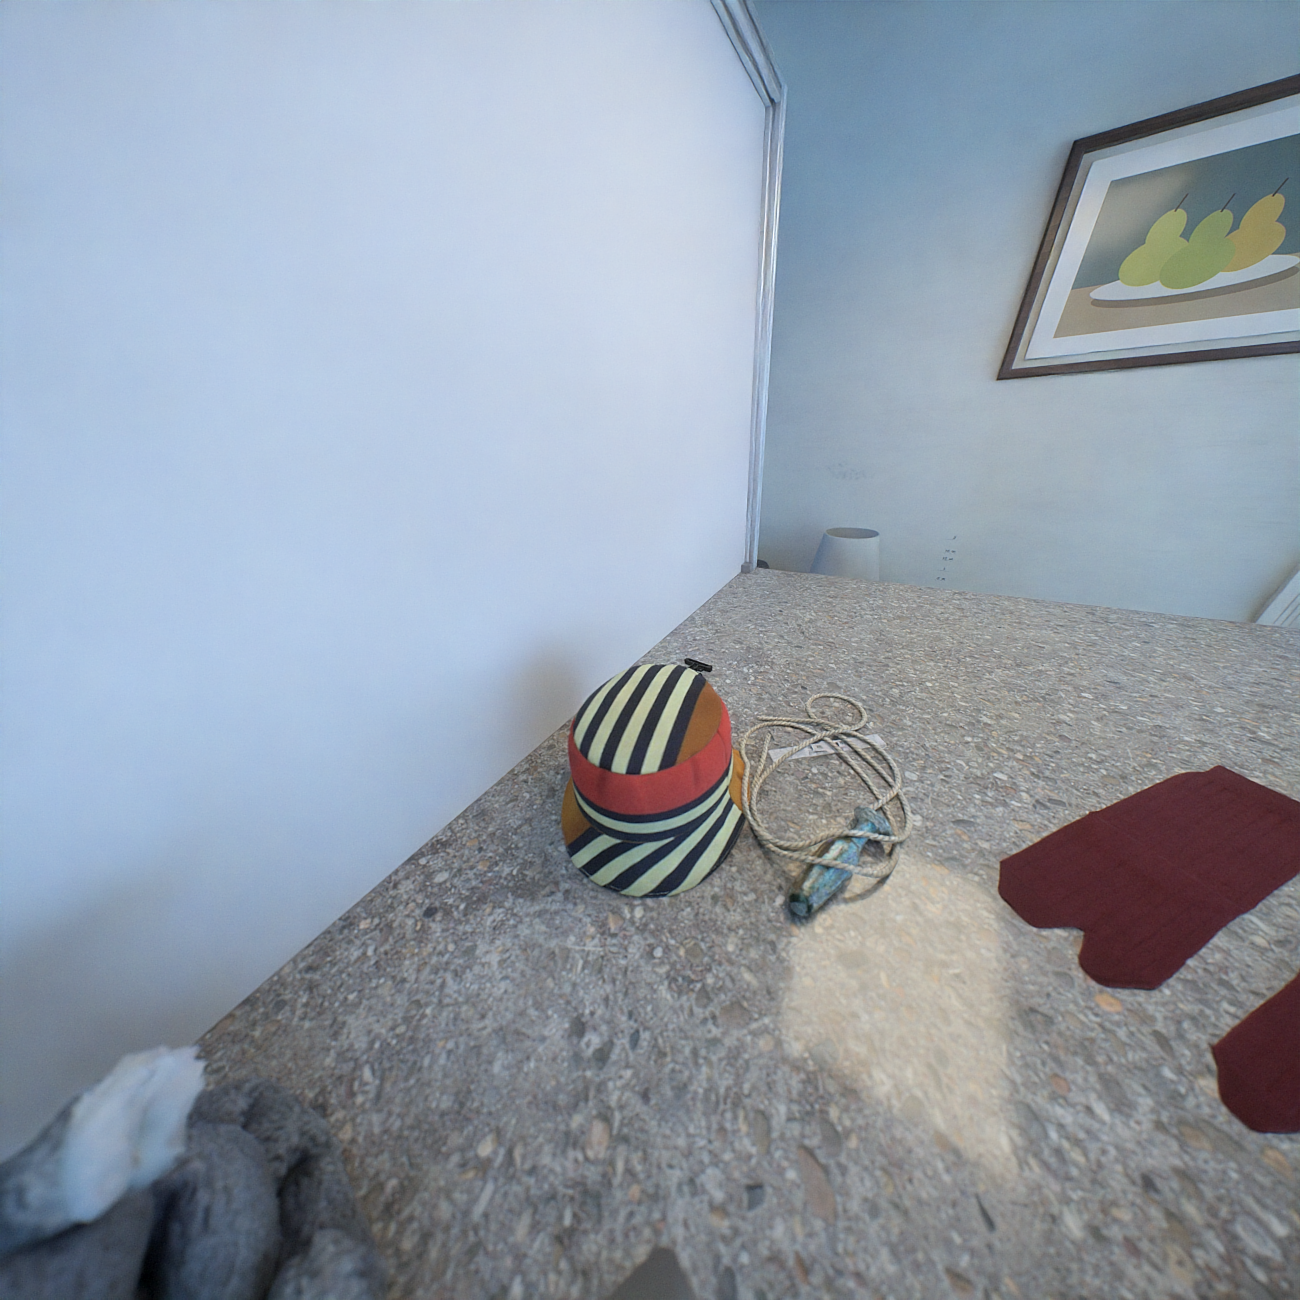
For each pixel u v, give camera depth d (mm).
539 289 393
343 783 334
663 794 325
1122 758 469
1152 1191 211
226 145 213
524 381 401
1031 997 283
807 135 1031
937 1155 225
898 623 805
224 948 288
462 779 441
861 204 1042
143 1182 157
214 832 270
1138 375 949
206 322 220
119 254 193
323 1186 215
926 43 876
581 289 437
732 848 386
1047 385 1030
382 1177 228
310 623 291
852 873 356
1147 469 1013
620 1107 247
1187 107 757
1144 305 891
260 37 215
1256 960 294
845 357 1211
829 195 1063
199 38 199
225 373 230
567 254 412
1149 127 783
